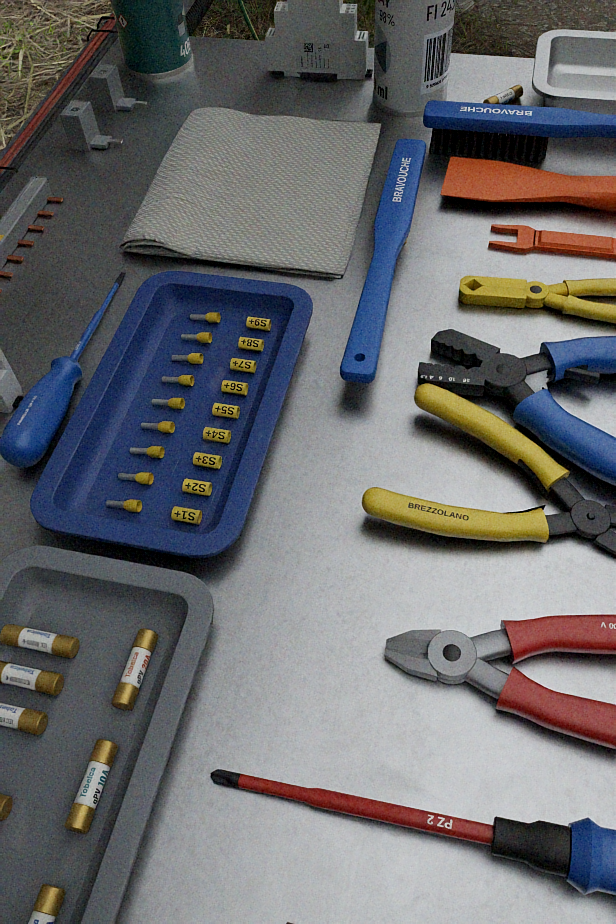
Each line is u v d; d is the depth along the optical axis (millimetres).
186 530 426
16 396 487
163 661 382
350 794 345
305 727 363
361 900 321
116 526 410
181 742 362
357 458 453
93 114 651
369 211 588
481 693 369
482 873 324
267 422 446
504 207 583
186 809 345
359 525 426
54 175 635
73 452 440
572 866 304
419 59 621
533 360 473
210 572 413
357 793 345
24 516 440
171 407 473
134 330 496
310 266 547
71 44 2150
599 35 666
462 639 373
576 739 354
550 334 504
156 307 519
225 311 524
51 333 527
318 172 611
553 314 514
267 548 420
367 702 369
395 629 390
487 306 522
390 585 404
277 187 601
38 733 358
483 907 317
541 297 511
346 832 336
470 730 359
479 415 444
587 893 305
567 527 410
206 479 446
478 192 579
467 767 349
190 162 609
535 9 2146
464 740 356
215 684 377
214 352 505
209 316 513
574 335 502
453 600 397
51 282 557
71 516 415
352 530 424
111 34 862
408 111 657
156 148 651
